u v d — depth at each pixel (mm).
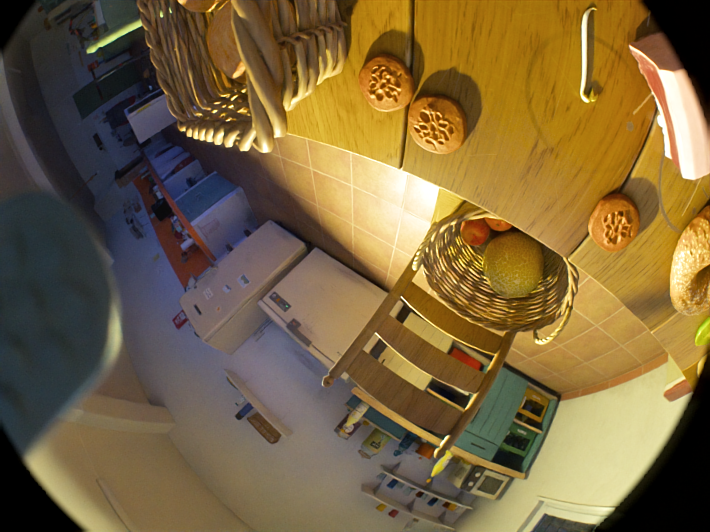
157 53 134
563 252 107
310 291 1969
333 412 1750
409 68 111
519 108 82
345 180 1401
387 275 1820
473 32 69
